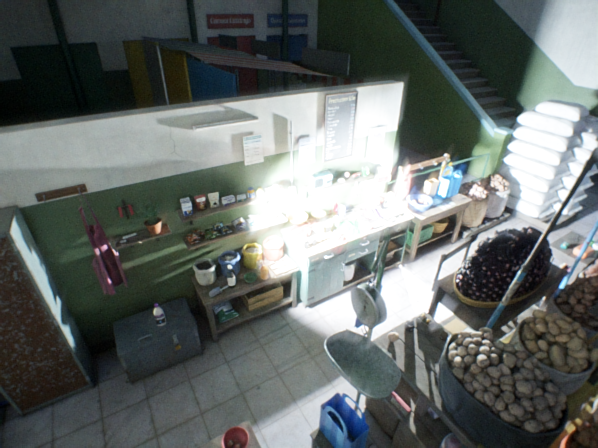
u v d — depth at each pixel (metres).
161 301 3.706
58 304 2.899
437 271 2.800
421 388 2.316
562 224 5.840
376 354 2.315
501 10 8.529
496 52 8.936
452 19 9.727
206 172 3.290
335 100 3.666
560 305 2.569
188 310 3.532
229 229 3.540
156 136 2.898
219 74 4.159
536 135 5.354
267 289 4.242
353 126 3.963
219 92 4.333
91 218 2.925
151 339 3.212
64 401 3.125
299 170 3.864
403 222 4.326
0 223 2.350
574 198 5.722
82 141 2.624
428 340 2.660
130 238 3.090
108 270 3.174
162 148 2.970
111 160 2.798
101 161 2.761
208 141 3.158
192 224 3.464
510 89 8.894
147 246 3.322
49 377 2.925
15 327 2.573
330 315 4.089
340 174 4.221
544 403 1.765
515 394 1.855
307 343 3.741
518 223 5.896
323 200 4.275
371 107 3.984
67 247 2.928
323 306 4.213
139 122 2.777
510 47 8.600
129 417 3.018
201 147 3.150
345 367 2.351
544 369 1.981
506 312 2.549
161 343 3.240
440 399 2.248
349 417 2.344
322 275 3.987
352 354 2.418
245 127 3.285
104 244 3.029
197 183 3.294
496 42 8.863
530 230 2.761
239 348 3.676
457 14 9.556
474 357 2.024
